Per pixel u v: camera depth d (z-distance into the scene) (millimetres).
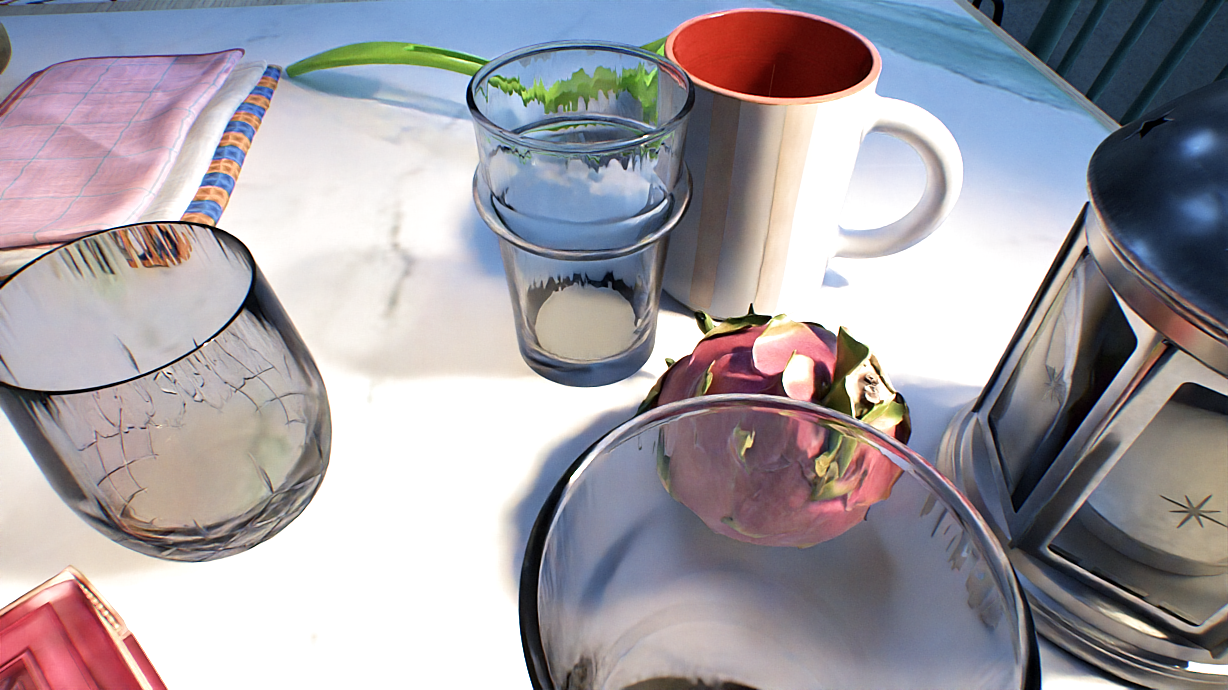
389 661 237
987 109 492
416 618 247
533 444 297
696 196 309
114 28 566
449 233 393
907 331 345
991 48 557
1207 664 227
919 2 617
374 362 328
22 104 451
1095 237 201
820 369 200
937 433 303
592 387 319
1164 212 175
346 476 286
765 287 330
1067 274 229
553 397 315
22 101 454
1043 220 406
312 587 254
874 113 299
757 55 337
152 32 562
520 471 288
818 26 320
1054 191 426
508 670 236
